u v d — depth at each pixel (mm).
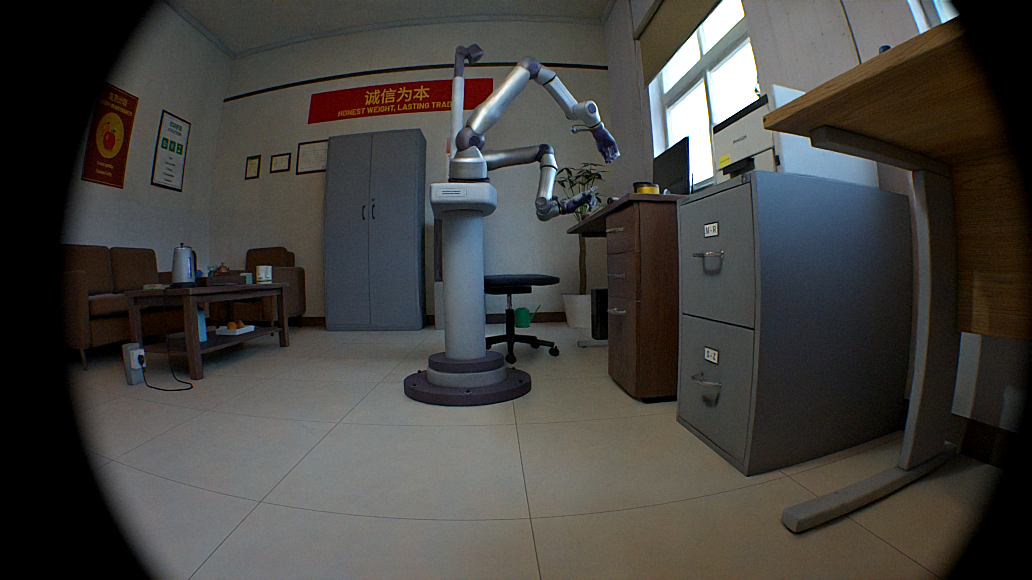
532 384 1939
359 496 856
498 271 4313
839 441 948
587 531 756
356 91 4057
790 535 638
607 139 1808
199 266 3725
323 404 1535
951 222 665
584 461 1099
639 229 1549
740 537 670
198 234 3682
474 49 1772
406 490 912
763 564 571
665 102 3134
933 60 299
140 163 2519
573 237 4382
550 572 626
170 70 2652
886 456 845
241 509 690
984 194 561
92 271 1801
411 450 1158
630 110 3710
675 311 1569
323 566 574
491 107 1570
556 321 4383
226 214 3932
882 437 966
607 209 1829
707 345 1165
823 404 934
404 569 609
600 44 4333
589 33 4315
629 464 1065
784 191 896
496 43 4208
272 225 4016
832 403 938
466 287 1770
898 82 385
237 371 1952
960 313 663
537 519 808
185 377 1691
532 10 4092
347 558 613
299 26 3666
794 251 904
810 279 913
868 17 940
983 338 688
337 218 3695
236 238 3963
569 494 916
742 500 809
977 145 493
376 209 3735
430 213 4215
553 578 608
